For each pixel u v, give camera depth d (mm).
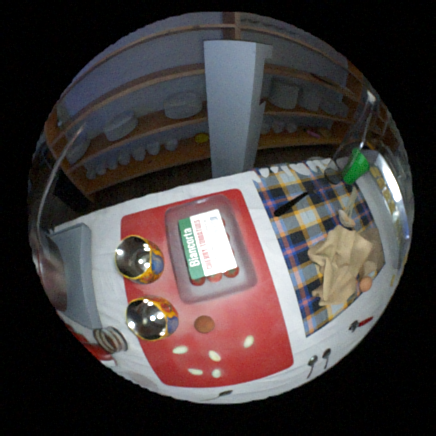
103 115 1005
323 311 243
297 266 301
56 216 1368
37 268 103
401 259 196
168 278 284
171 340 220
